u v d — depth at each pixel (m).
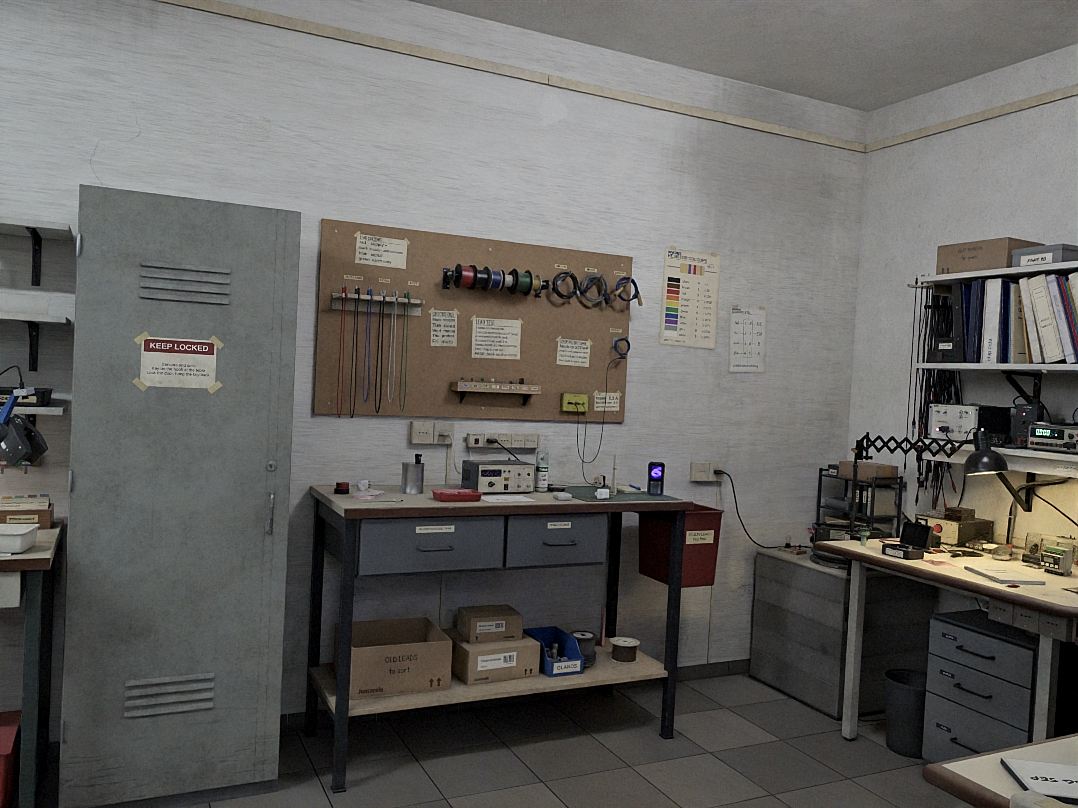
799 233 4.068
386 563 2.733
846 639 3.519
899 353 3.999
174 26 2.874
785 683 3.789
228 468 2.575
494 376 3.411
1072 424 3.016
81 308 2.389
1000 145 3.570
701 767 3.027
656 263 3.733
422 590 3.342
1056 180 3.350
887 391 4.054
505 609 3.226
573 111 3.527
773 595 3.879
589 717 3.427
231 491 2.582
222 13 2.921
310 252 3.099
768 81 3.864
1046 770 1.339
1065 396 3.291
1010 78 3.540
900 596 3.642
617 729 3.322
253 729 2.642
